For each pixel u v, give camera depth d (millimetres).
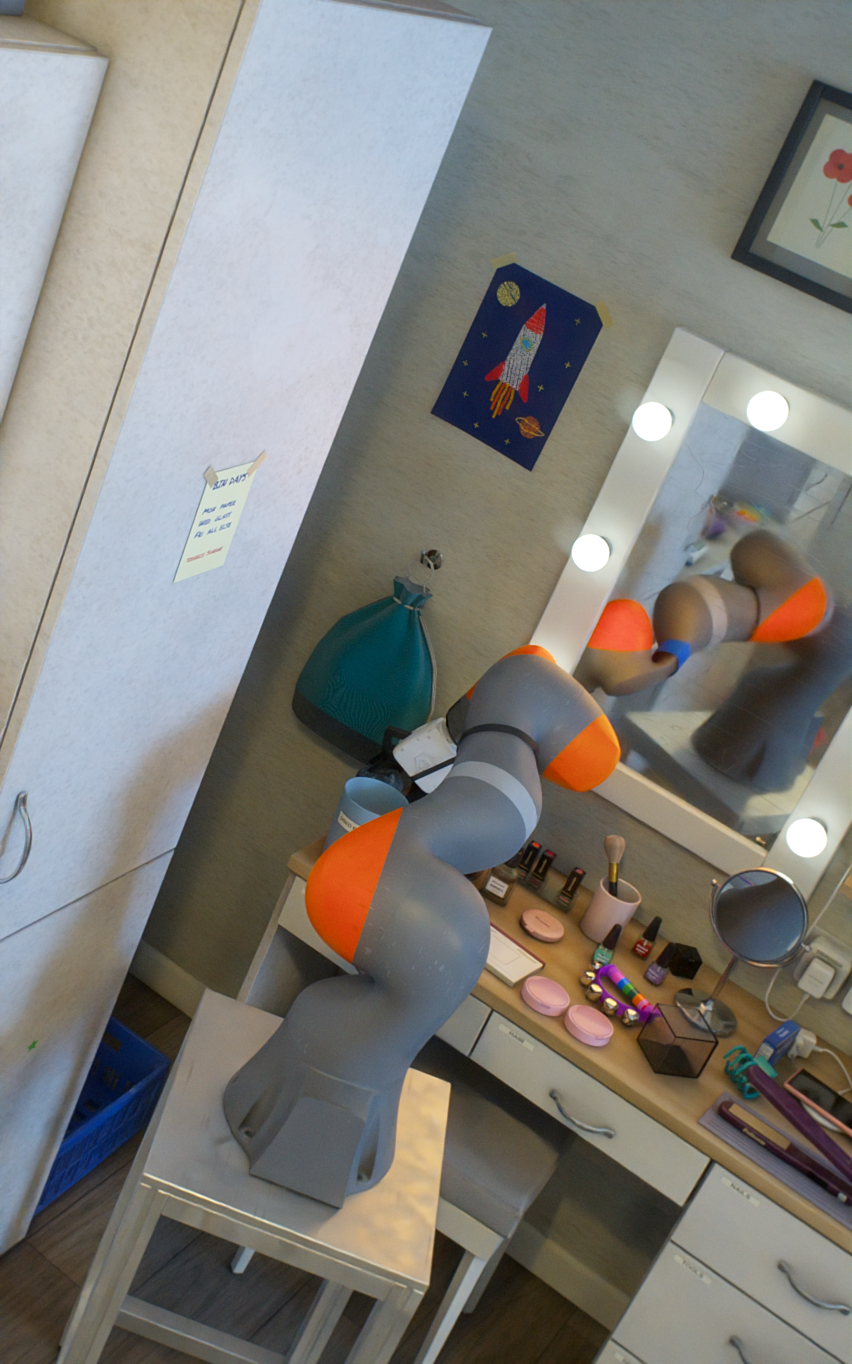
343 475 3279
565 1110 2742
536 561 3110
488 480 3127
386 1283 2235
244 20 1708
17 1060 2537
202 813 3613
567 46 2896
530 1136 3004
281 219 1933
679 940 3112
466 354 3099
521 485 3096
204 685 2397
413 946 2172
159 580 2135
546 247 2984
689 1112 2693
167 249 1807
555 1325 3298
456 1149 2911
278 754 3484
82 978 2577
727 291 2839
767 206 2762
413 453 3194
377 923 2181
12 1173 2751
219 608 2311
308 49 1804
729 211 2812
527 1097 2805
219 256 1869
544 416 3045
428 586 3233
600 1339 3306
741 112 2772
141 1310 2825
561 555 3082
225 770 3560
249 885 3587
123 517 1986
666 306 2896
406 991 2200
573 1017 2776
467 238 3056
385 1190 2346
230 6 1711
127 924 2611
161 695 2304
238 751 3533
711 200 2823
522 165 2977
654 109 2842
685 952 3019
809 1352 2637
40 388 1927
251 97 1765
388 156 2056
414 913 2173
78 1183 3209
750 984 3058
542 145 2952
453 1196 2871
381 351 3186
